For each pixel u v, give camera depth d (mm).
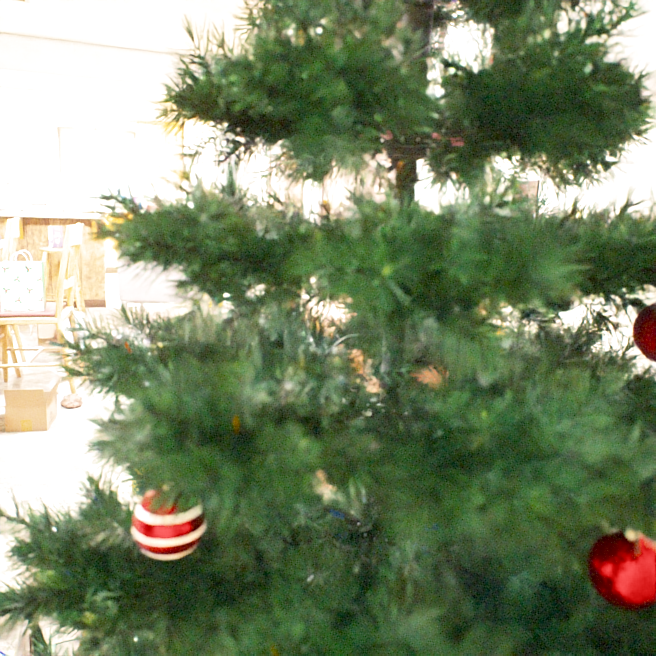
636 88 565
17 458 2563
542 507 443
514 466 459
